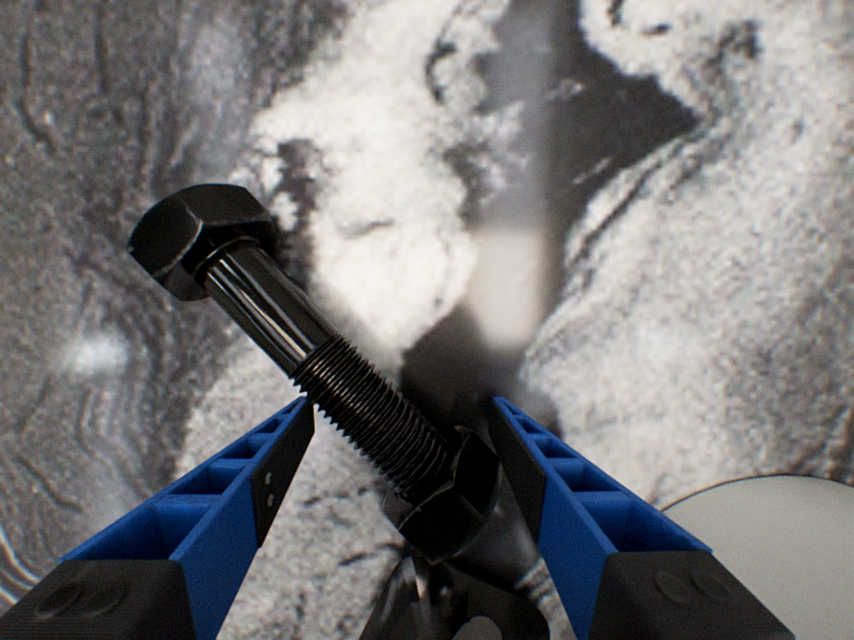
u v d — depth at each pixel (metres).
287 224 0.118
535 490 0.074
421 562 0.123
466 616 0.112
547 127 0.110
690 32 0.104
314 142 0.115
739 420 0.118
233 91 0.114
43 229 0.124
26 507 0.139
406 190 0.115
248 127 0.115
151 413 0.130
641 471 0.122
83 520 0.138
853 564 0.083
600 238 0.113
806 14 0.102
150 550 0.057
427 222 0.116
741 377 0.116
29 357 0.130
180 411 0.129
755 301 0.113
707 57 0.105
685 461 0.121
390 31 0.109
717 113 0.107
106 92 0.116
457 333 0.120
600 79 0.107
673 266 0.113
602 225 0.113
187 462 0.132
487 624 0.110
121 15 0.113
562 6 0.105
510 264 0.116
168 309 0.125
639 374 0.118
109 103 0.117
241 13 0.111
